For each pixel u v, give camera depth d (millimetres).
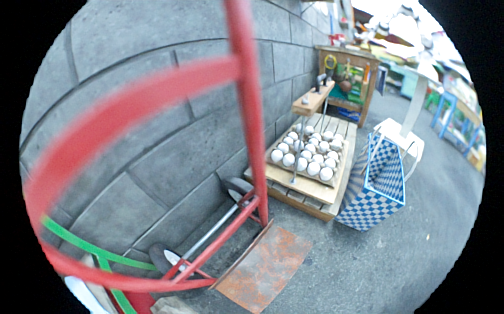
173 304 193
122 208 221
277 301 255
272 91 557
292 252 389
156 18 124
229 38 98
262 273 342
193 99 298
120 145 195
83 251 101
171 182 332
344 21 1281
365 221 352
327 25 877
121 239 218
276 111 653
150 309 138
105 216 180
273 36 404
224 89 359
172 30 167
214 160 443
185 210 406
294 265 351
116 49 107
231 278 332
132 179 238
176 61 220
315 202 448
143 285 84
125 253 227
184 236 438
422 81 394
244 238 455
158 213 318
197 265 183
